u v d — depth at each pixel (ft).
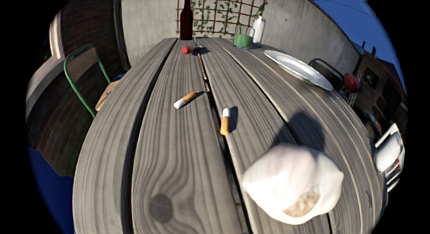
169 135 0.341
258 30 1.558
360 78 5.293
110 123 0.335
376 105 4.629
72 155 1.477
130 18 2.962
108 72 3.378
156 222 0.171
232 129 0.383
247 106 0.475
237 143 0.348
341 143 0.381
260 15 3.832
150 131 0.341
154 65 0.704
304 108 0.532
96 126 0.311
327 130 0.449
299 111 0.504
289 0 2.893
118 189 0.199
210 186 0.254
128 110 0.391
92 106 2.648
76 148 1.719
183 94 0.487
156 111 0.403
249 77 0.677
